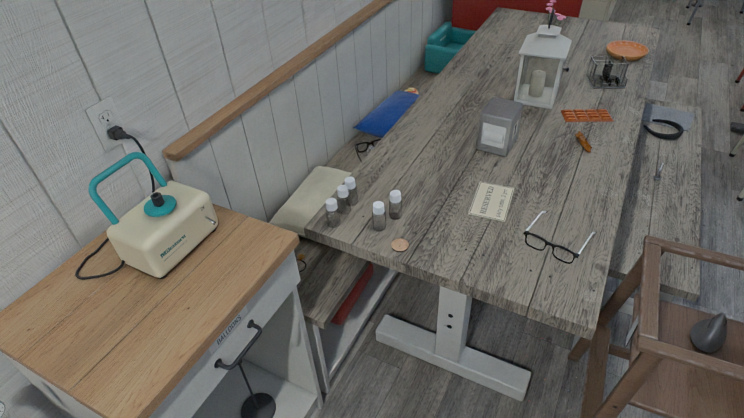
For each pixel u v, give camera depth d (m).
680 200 1.790
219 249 1.133
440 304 1.594
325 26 1.840
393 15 2.212
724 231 2.290
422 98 1.837
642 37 2.156
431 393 1.756
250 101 1.470
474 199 1.391
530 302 1.157
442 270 1.202
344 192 1.321
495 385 1.726
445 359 1.779
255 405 1.604
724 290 2.038
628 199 1.807
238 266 1.091
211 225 1.148
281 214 1.697
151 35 1.184
